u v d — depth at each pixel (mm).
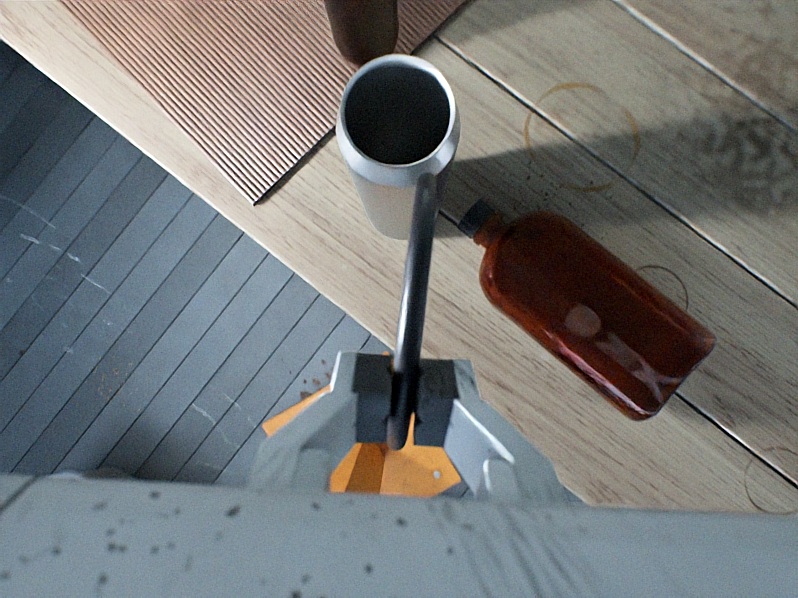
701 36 358
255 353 1115
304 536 55
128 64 363
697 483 343
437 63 363
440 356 352
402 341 97
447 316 353
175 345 1120
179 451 1108
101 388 1120
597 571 54
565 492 1082
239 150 358
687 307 349
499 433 84
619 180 355
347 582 50
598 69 359
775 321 347
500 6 363
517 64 361
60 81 370
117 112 367
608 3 361
